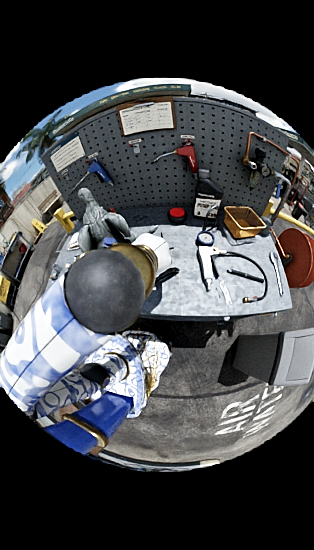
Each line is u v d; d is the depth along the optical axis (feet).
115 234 1.055
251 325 3.239
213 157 0.949
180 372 2.927
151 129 0.664
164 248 0.687
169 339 3.449
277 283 1.080
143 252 0.475
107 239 0.719
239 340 2.980
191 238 1.482
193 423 1.806
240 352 2.635
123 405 0.951
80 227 1.938
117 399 1.051
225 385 2.459
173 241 1.485
